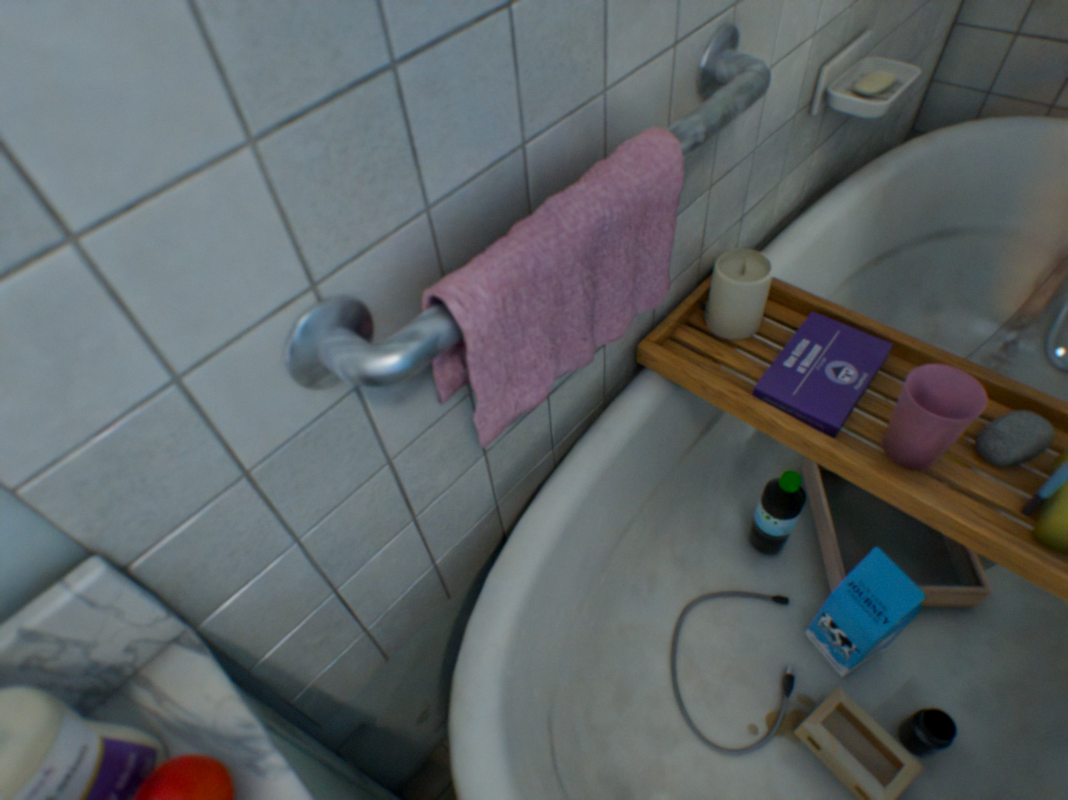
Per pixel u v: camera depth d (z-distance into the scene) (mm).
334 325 475
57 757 351
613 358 873
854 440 777
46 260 325
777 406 810
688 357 887
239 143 367
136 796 388
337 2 368
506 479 817
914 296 1367
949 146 1168
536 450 839
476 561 870
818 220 1061
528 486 875
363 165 435
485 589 736
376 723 916
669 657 1050
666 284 677
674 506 1093
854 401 785
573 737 898
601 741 956
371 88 411
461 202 521
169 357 400
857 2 890
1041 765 834
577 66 541
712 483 1176
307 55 371
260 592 575
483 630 697
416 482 671
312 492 561
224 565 525
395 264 501
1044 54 1201
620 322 630
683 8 608
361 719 874
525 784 643
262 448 494
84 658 437
